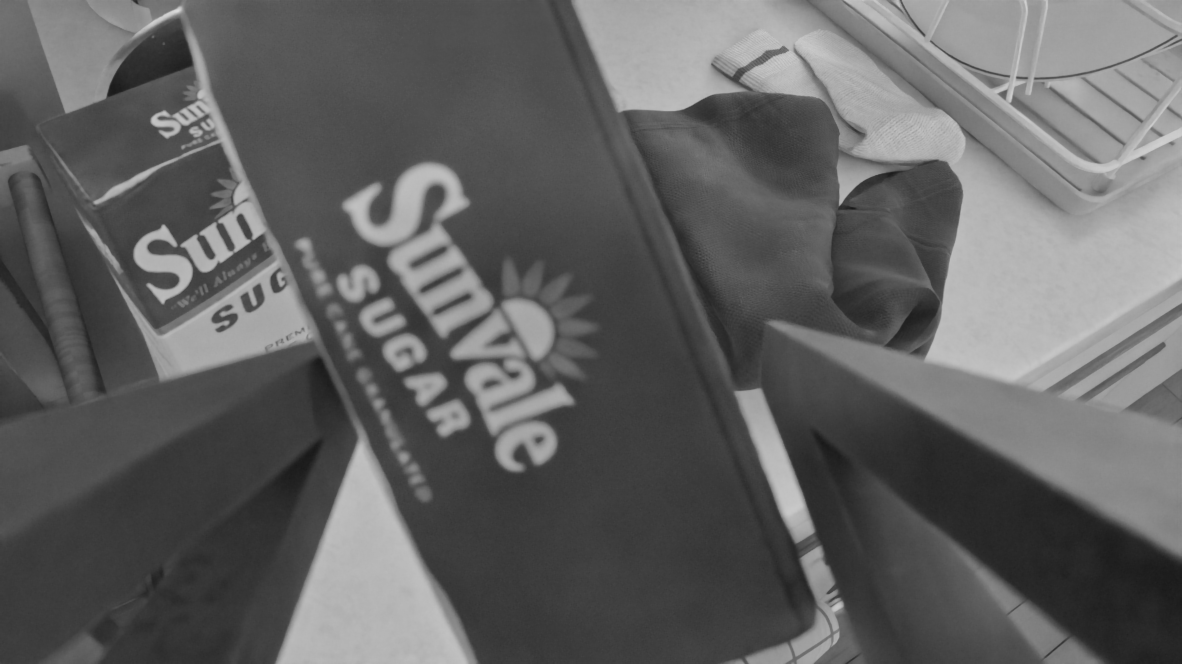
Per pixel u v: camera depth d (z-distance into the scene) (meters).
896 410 0.074
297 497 0.087
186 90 0.247
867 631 0.083
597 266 0.083
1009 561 0.058
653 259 0.083
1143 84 0.641
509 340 0.085
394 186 0.082
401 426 0.087
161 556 0.062
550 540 0.088
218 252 0.262
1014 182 0.552
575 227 0.082
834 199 0.496
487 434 0.086
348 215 0.083
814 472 0.095
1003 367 0.453
